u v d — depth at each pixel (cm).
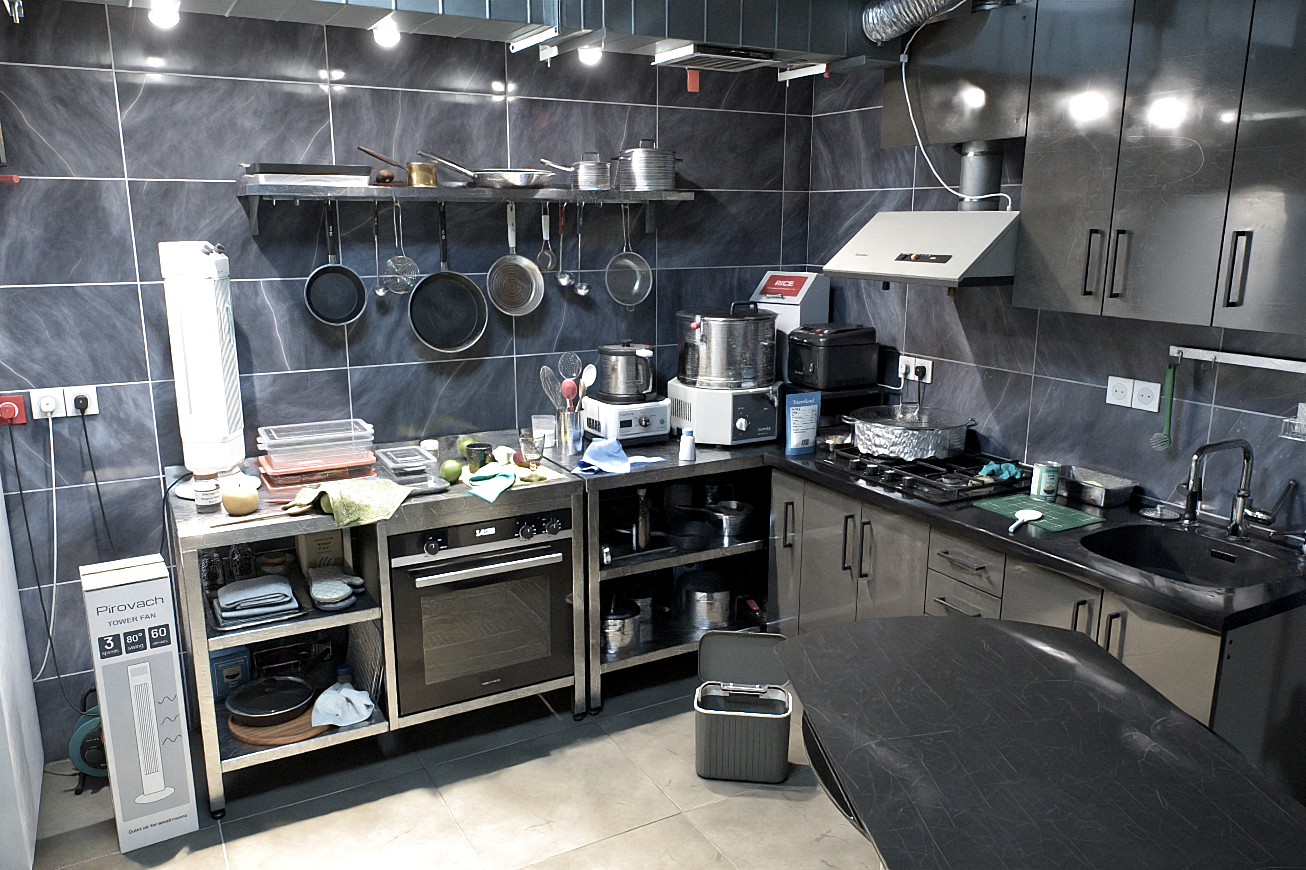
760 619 373.4
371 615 290.2
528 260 343.7
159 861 261.7
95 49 277.2
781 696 307.5
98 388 294.5
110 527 303.8
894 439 318.4
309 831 274.7
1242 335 258.2
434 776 301.8
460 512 298.1
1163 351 278.3
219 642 270.1
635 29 259.8
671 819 280.5
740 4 273.8
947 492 295.8
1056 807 161.1
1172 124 235.1
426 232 333.7
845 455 333.3
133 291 294.0
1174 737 182.9
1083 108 255.7
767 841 270.8
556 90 346.2
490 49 331.9
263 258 309.9
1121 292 251.8
